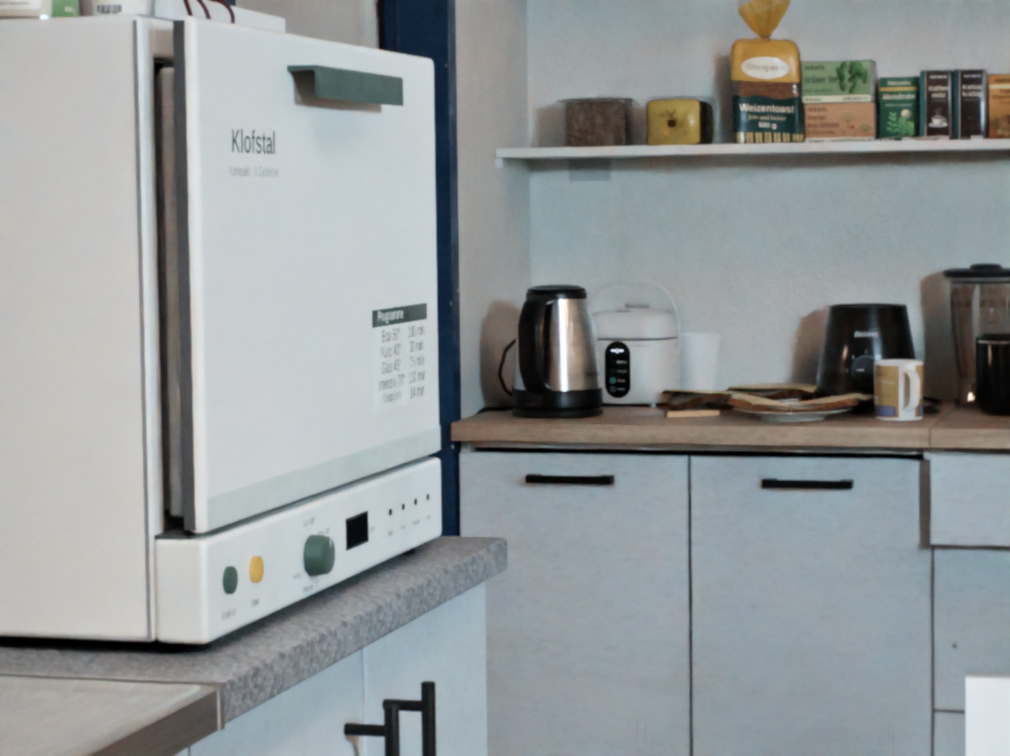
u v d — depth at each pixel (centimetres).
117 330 166.0
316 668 175.2
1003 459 384.0
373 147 199.2
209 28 165.6
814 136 437.1
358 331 195.9
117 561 167.2
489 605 413.7
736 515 401.1
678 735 406.4
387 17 411.3
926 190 442.1
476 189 427.4
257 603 174.8
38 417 168.0
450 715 215.0
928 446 388.0
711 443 397.5
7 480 169.0
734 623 402.5
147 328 165.7
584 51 457.3
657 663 406.5
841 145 420.9
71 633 168.6
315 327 186.2
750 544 400.8
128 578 167.1
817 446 398.6
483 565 217.0
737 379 453.9
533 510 410.4
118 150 165.0
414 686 204.9
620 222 457.8
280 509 181.9
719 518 401.9
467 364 422.7
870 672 396.9
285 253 179.9
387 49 411.7
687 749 406.1
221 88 167.7
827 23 444.7
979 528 385.7
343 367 192.5
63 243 166.6
